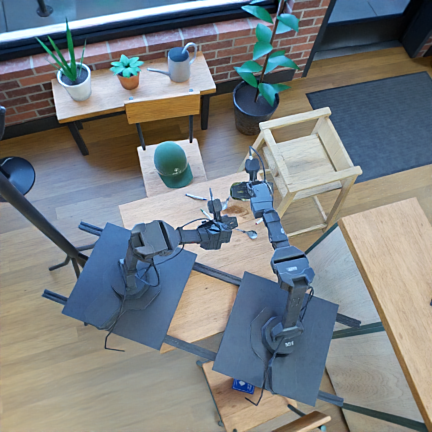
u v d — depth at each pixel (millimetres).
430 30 2720
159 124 2553
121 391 1931
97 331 2031
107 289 1351
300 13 2208
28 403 1870
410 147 2645
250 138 2571
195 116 2601
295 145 1913
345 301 1557
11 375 1911
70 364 1958
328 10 2247
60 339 2000
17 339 1980
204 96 2235
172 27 2138
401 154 2616
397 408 1353
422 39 2813
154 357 2006
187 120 2583
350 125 2672
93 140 2466
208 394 1960
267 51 1875
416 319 1284
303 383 1295
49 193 2304
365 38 2906
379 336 1357
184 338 1353
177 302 1363
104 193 2333
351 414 1805
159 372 1981
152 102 1640
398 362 1272
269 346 1265
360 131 2659
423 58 3000
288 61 2020
